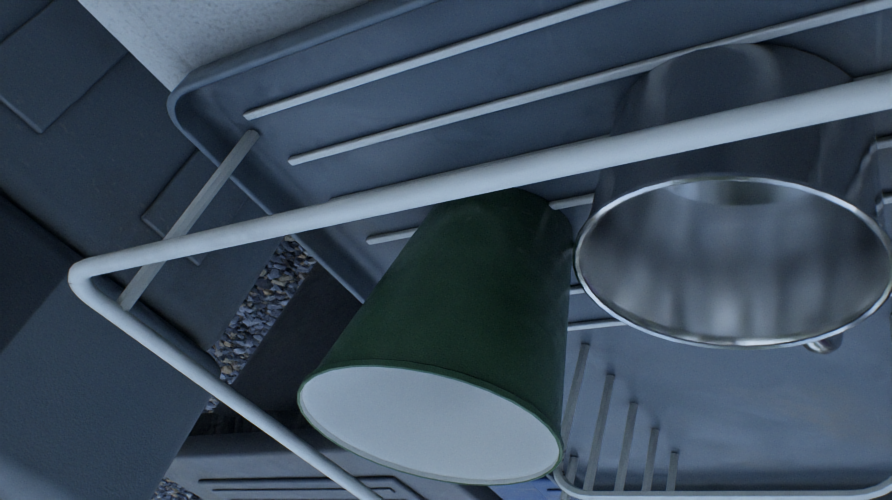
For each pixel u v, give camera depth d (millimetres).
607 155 170
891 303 350
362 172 364
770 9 257
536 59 293
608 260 280
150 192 594
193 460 1108
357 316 307
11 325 476
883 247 226
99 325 523
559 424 289
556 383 293
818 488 481
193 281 610
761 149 224
